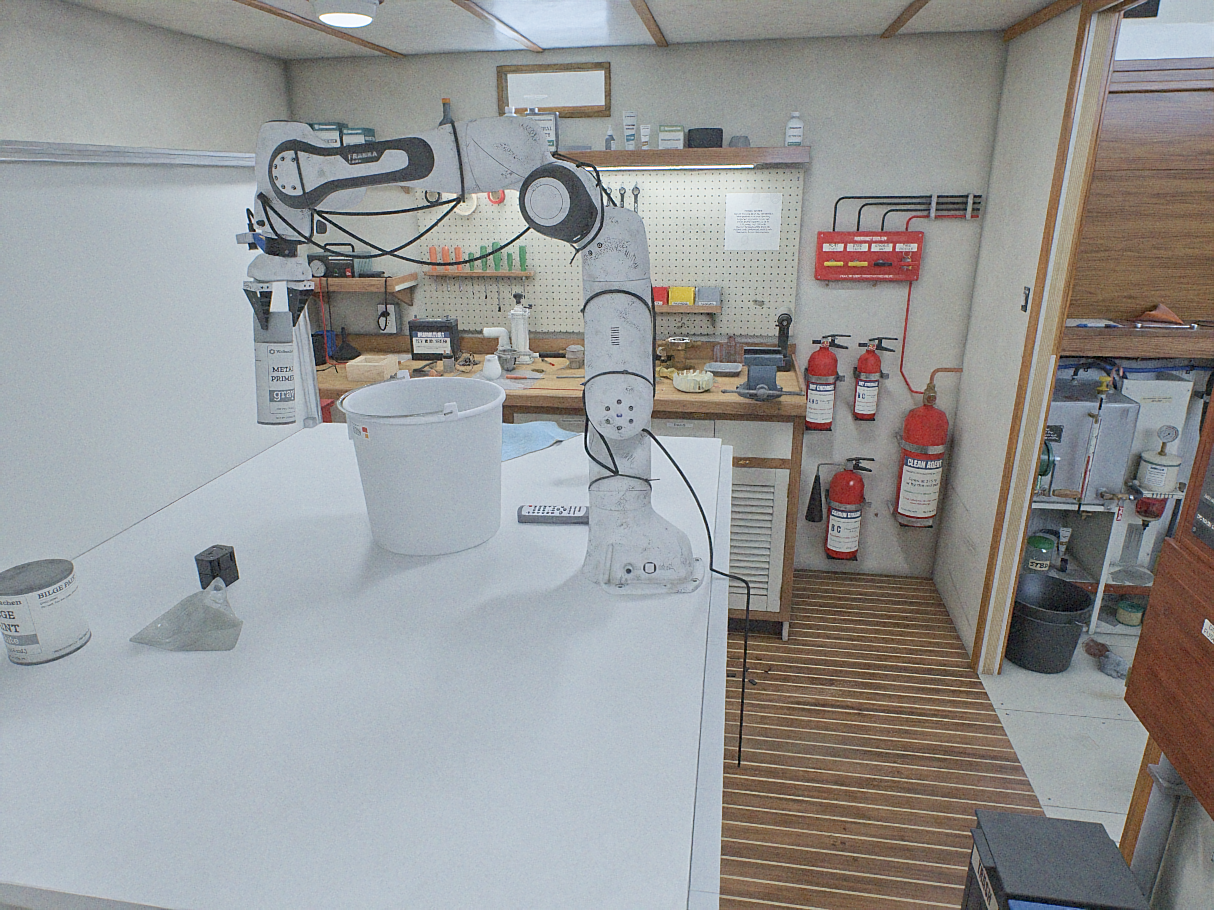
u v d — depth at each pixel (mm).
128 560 1481
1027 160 2331
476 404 1640
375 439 1402
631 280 1206
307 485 1839
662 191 2856
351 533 1582
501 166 1178
